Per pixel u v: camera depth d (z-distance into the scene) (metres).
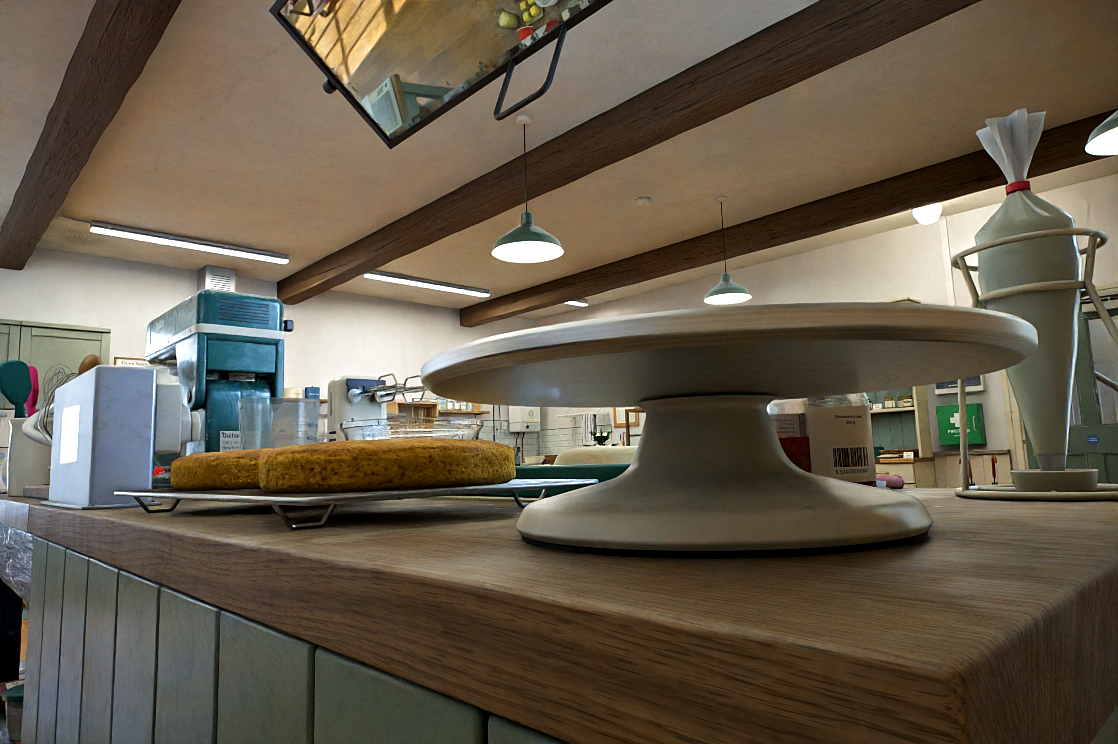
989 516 0.382
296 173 4.708
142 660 0.526
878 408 6.056
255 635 0.370
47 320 6.028
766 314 0.223
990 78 3.784
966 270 0.540
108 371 0.814
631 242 6.472
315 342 7.656
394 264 6.928
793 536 0.259
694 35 3.306
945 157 4.800
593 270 7.299
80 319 6.193
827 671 0.142
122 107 3.784
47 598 0.852
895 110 4.107
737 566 0.242
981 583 0.198
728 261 7.222
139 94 3.660
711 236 6.240
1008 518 0.368
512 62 1.851
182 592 0.457
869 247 6.504
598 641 0.187
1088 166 5.041
